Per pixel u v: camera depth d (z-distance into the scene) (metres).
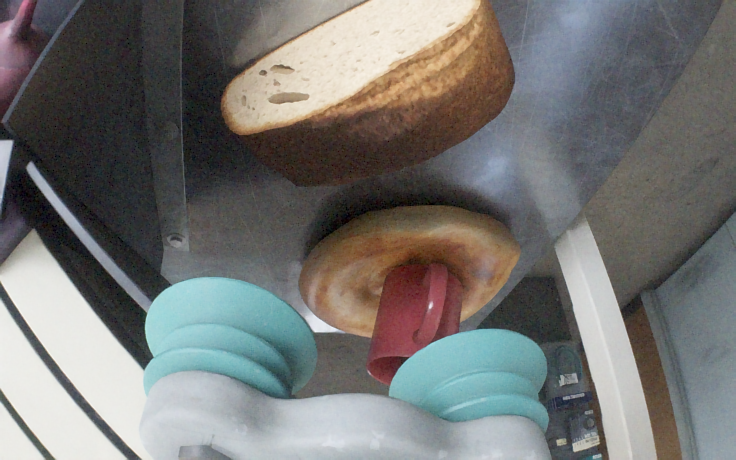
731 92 1.603
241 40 0.285
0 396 0.119
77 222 0.123
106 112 0.217
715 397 2.392
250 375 0.070
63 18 0.239
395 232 0.411
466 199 0.442
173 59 0.284
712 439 2.304
